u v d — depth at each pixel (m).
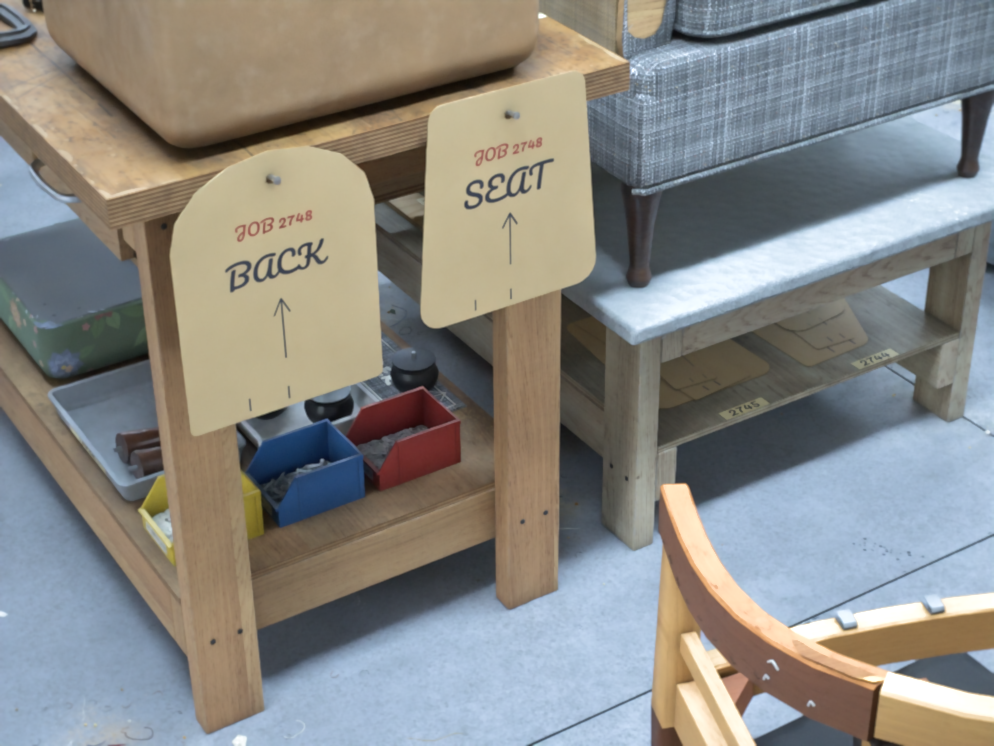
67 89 2.276
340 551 2.578
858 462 3.085
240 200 2.097
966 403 3.234
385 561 2.634
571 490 3.024
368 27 2.132
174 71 2.025
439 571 2.847
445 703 2.595
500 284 2.364
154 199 2.052
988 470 3.062
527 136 2.281
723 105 2.560
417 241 3.374
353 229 2.200
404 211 3.449
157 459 2.670
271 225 2.135
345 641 2.710
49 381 2.923
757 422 3.189
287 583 2.551
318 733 2.546
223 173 2.069
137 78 2.090
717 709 1.943
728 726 1.915
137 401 2.864
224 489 2.368
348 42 2.126
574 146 2.329
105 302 2.895
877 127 3.137
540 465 2.662
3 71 2.325
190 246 2.088
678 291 2.667
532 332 2.536
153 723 2.566
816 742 2.516
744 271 2.716
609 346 2.763
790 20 2.594
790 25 2.580
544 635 2.717
